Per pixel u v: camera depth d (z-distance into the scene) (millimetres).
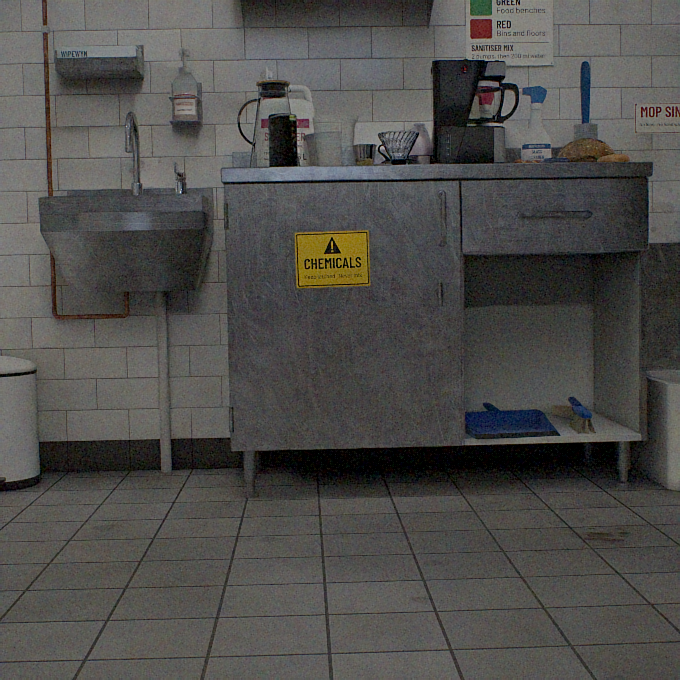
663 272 3418
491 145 2951
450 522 2628
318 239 2862
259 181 2837
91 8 3311
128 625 1893
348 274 2871
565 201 2878
